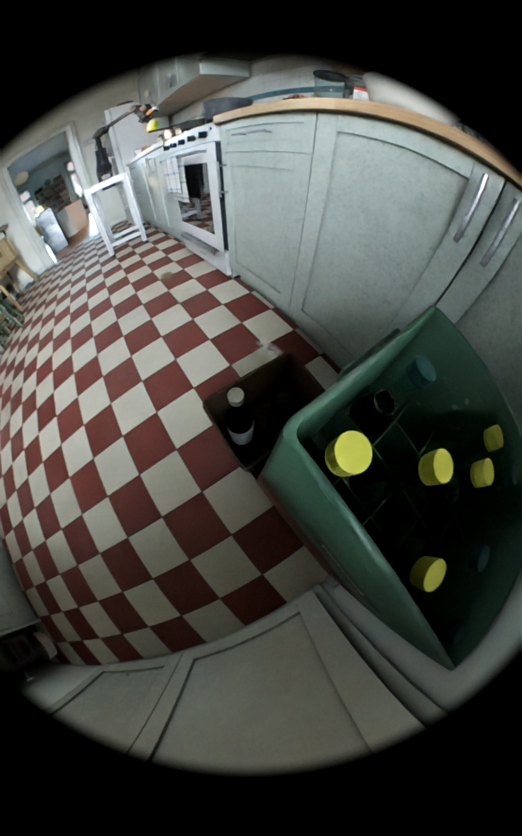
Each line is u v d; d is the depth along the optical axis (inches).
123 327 36.90
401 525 10.07
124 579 20.38
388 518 12.15
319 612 13.70
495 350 8.04
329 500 4.36
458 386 8.15
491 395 6.06
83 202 127.00
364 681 3.51
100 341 35.87
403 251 11.12
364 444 5.57
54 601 15.91
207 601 19.97
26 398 31.61
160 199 37.43
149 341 34.98
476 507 8.66
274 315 36.69
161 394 30.86
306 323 29.50
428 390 10.50
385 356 6.08
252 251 28.49
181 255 47.50
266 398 29.91
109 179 25.70
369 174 7.47
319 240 17.76
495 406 5.96
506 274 3.95
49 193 71.55
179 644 16.55
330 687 4.34
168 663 12.08
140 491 25.49
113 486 25.57
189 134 11.87
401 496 10.22
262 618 18.66
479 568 3.25
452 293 9.39
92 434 28.46
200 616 18.95
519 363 6.04
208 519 24.37
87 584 19.07
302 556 22.37
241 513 24.68
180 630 17.72
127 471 26.46
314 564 21.86
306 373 22.29
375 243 12.86
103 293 43.03
